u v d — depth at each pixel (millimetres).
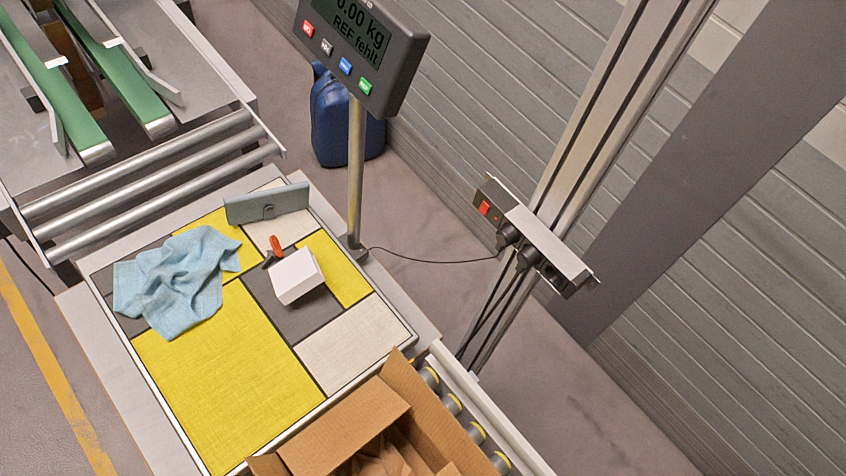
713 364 1698
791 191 1241
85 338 1248
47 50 1335
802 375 1465
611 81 706
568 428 2035
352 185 1174
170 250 1237
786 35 1089
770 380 1557
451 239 2398
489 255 2381
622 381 2113
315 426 971
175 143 1444
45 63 1232
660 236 1601
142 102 1500
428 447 1021
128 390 1203
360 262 1443
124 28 1641
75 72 1653
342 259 1327
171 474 1130
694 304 1635
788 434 1606
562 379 2131
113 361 1230
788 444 1625
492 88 1850
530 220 962
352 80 864
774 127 1196
